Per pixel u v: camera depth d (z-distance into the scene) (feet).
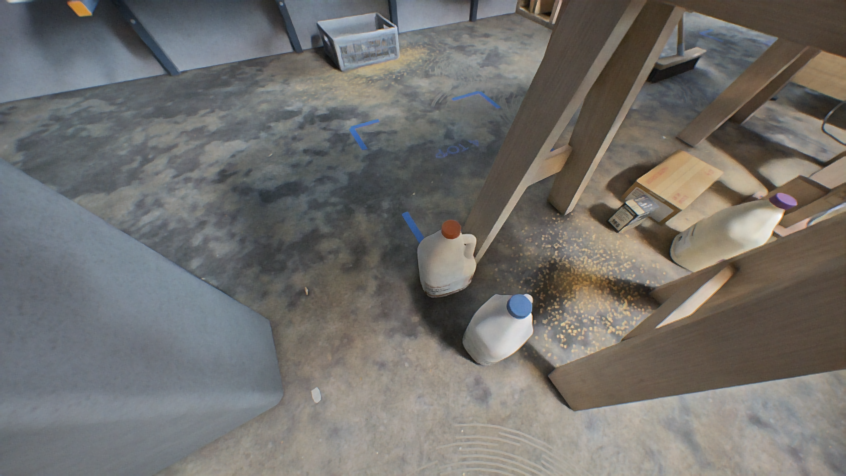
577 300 2.468
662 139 3.995
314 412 1.916
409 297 2.440
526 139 1.626
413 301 2.419
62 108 4.044
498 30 6.449
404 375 2.069
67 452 0.886
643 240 2.890
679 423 1.937
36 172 3.241
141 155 3.472
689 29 6.859
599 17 1.141
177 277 1.389
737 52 6.049
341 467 1.747
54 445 0.810
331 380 2.036
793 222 2.889
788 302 0.912
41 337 0.745
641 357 1.398
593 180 3.427
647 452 1.835
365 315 2.333
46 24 3.780
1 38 3.684
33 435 0.716
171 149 3.558
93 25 3.986
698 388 1.215
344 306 2.375
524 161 1.685
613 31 1.119
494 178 1.956
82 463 1.014
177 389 1.099
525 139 1.632
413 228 2.897
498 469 1.762
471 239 1.994
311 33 5.381
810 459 1.837
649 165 3.632
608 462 1.798
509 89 4.762
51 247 0.869
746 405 2.014
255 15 4.780
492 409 1.956
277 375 1.986
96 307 0.925
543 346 2.222
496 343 1.595
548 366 2.134
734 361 1.079
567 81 1.327
